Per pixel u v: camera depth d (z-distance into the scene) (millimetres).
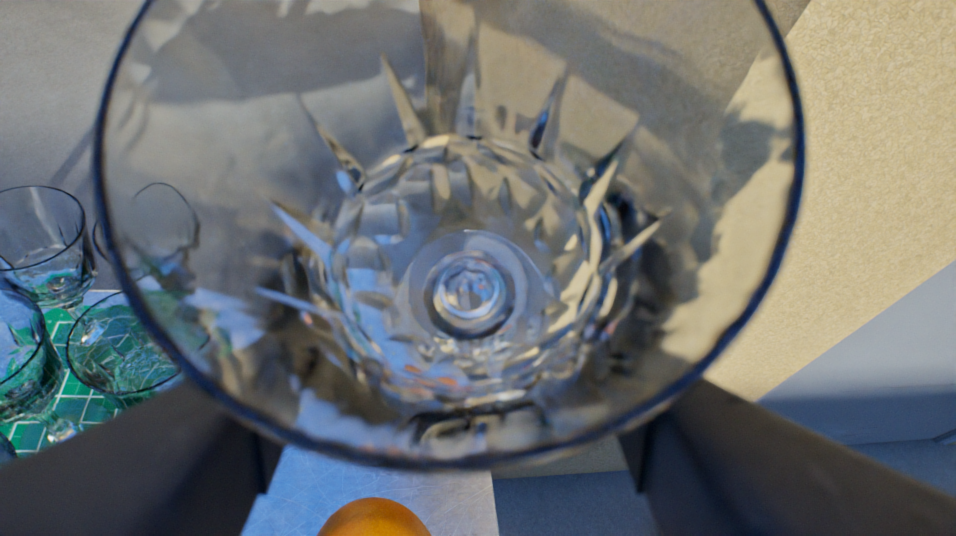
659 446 81
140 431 70
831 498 60
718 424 75
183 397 79
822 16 438
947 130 562
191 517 63
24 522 54
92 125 1809
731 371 1012
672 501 76
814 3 428
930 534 55
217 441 71
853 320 902
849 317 891
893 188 630
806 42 456
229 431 74
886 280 805
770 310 836
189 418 74
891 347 1075
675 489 75
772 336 912
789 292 798
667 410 80
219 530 71
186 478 63
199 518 65
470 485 528
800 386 1188
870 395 1301
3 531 53
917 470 1665
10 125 1740
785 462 67
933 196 652
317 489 498
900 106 527
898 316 964
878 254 743
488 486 531
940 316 987
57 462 64
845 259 743
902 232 707
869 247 726
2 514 55
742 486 63
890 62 483
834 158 576
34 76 1887
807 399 1264
